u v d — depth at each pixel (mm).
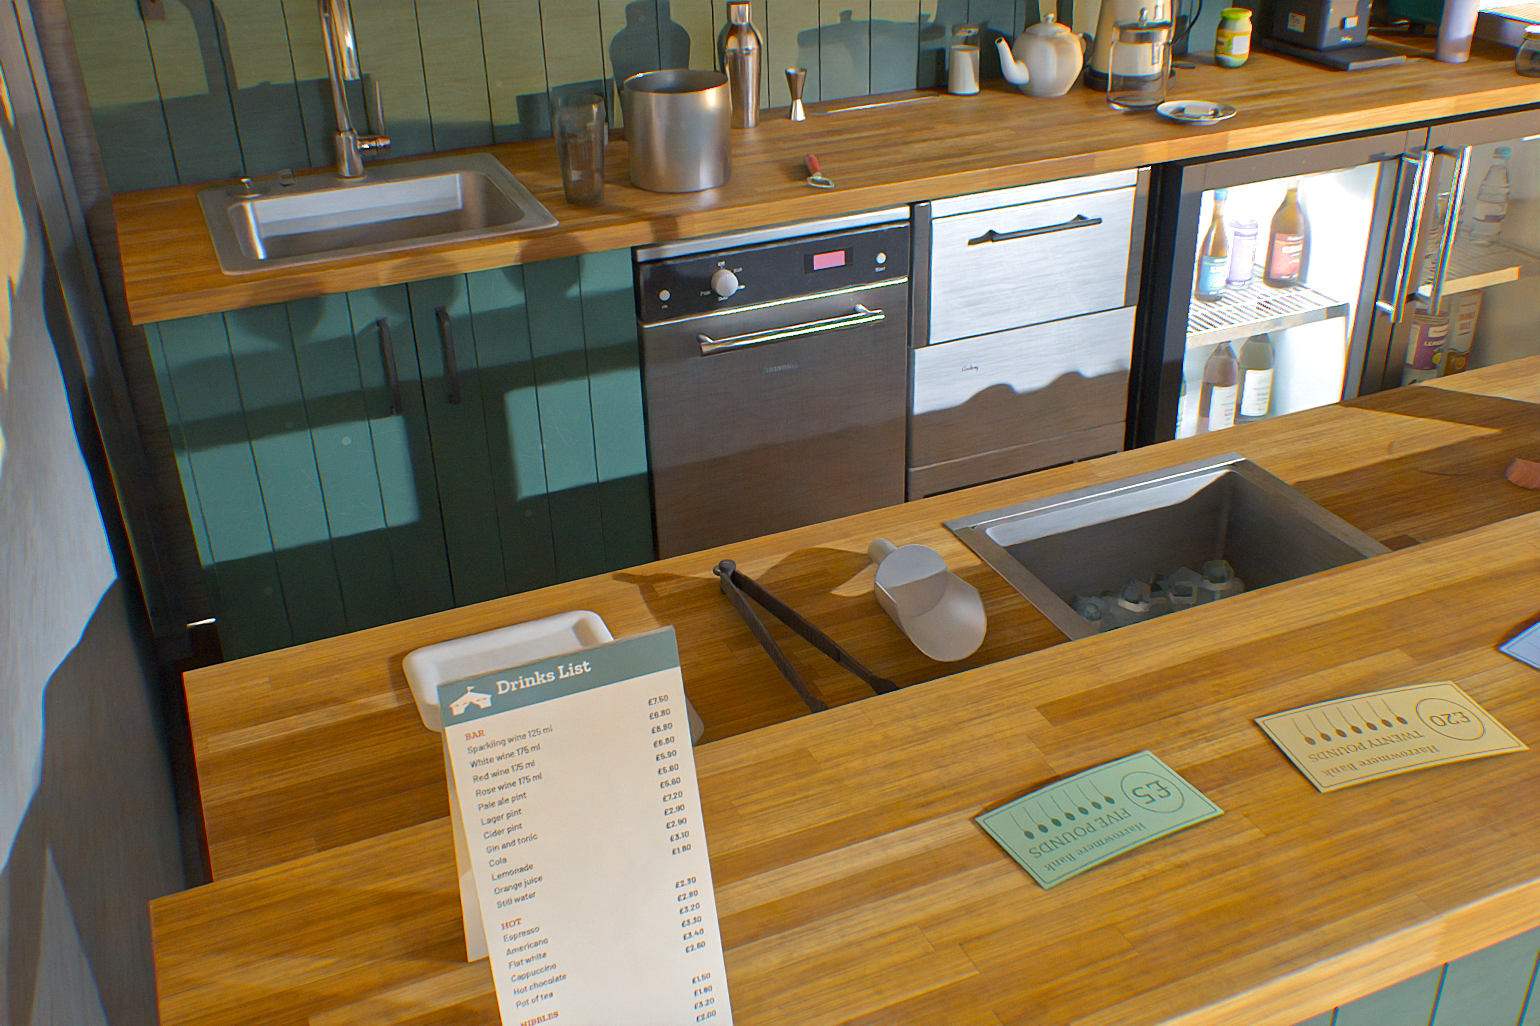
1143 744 915
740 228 2408
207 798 1142
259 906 811
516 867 662
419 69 2641
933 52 3021
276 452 2279
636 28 2762
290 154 2617
